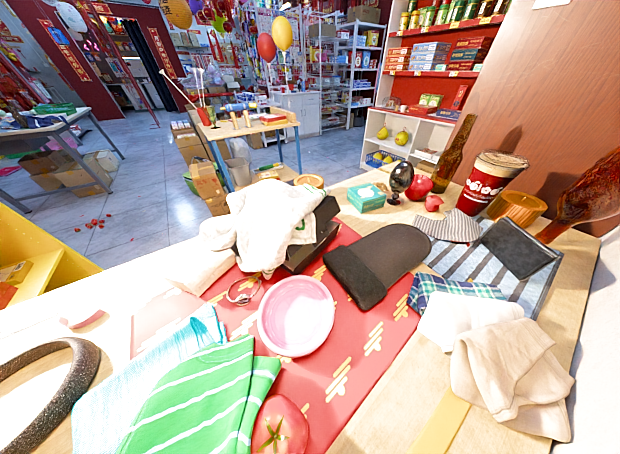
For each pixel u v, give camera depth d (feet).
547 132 1.477
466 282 1.050
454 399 0.727
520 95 1.516
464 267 1.196
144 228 5.614
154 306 1.017
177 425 0.614
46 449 0.636
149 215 6.113
